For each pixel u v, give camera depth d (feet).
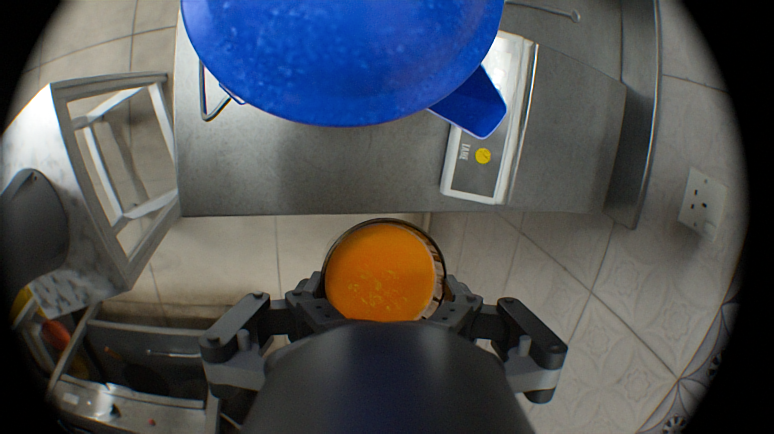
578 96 1.228
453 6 0.382
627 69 1.400
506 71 1.209
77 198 1.552
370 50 0.389
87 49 2.904
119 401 2.674
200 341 0.361
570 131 1.284
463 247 3.943
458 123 0.720
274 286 4.824
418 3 0.359
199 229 4.274
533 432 0.176
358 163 1.398
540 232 2.563
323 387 0.191
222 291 4.692
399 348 0.228
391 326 0.263
